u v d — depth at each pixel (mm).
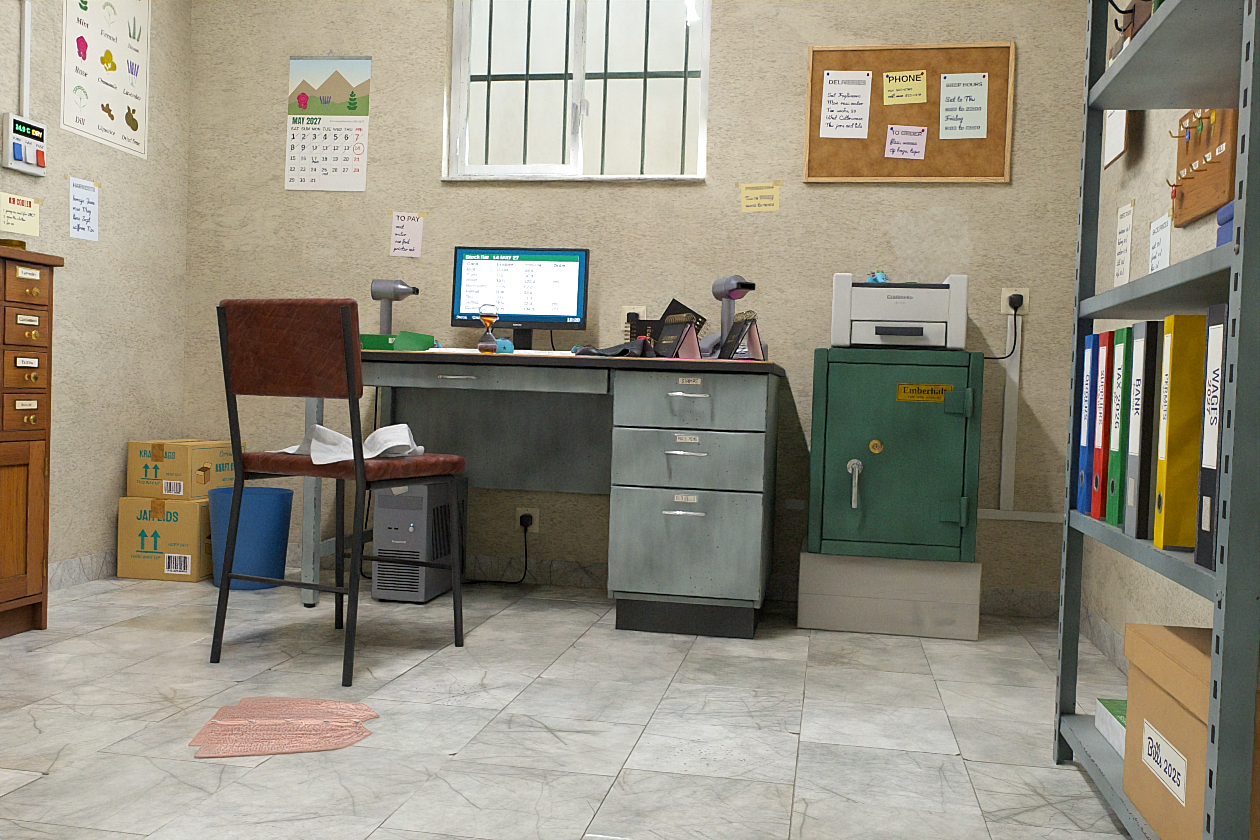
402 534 3295
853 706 2368
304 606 3209
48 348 2791
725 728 2180
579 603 3411
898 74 3460
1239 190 1209
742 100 3565
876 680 2595
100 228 3475
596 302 3668
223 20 3888
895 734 2179
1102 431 1835
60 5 3259
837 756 2033
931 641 3041
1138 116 2835
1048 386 3415
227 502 3408
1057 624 3337
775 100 3546
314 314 2394
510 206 3714
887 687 2535
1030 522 3434
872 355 3070
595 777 1879
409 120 3772
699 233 3600
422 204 3770
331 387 2405
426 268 3773
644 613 3039
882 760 2020
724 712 2291
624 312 3643
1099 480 1842
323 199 3836
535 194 3697
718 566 2951
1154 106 1976
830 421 3097
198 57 3909
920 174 3457
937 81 3441
